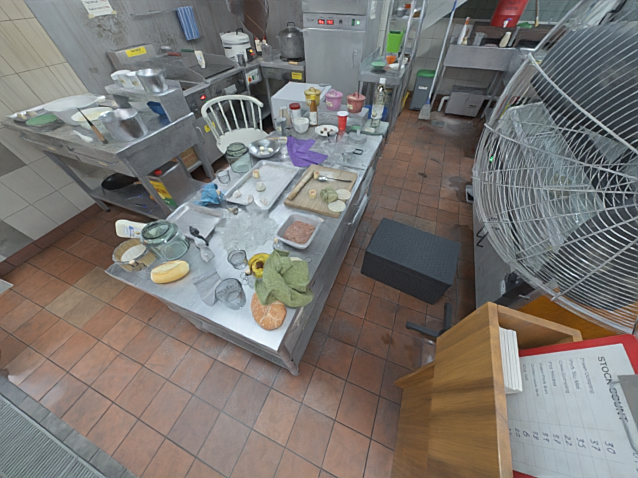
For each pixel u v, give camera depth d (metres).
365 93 2.951
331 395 1.289
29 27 1.584
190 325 1.550
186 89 2.347
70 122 1.496
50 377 1.354
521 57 2.657
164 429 1.196
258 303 0.715
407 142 3.201
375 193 2.466
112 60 1.997
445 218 2.211
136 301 1.667
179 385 1.324
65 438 1.178
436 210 2.286
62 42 1.735
